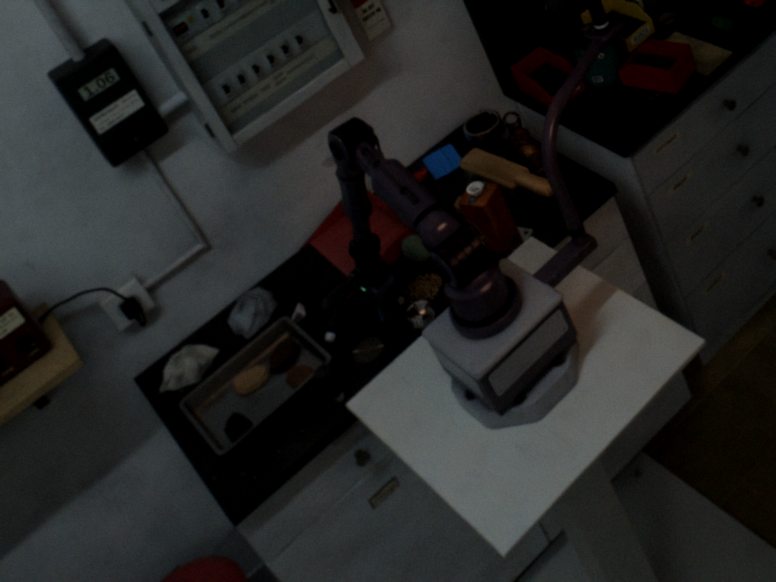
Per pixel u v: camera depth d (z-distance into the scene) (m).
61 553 2.439
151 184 2.364
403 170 1.968
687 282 2.810
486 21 2.792
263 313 2.443
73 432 2.389
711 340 2.932
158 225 2.397
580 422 1.948
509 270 2.056
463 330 1.938
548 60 2.876
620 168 2.660
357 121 2.028
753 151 2.850
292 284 2.521
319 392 2.227
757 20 2.804
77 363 2.100
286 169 2.561
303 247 2.609
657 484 2.778
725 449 2.816
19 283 2.239
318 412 2.184
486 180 2.550
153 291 2.426
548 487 1.861
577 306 2.171
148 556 2.579
